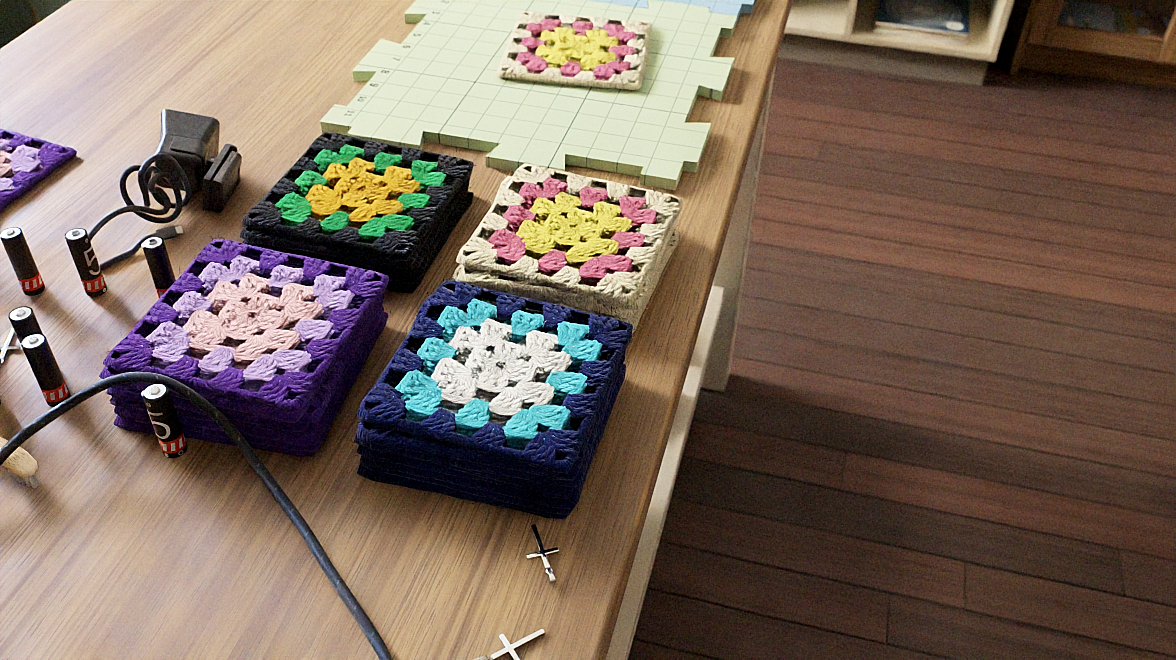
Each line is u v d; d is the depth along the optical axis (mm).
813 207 2156
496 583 562
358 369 668
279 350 628
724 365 1712
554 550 576
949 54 2491
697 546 1518
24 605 546
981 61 2512
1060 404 1748
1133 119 2448
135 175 840
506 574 567
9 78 951
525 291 705
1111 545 1535
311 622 542
